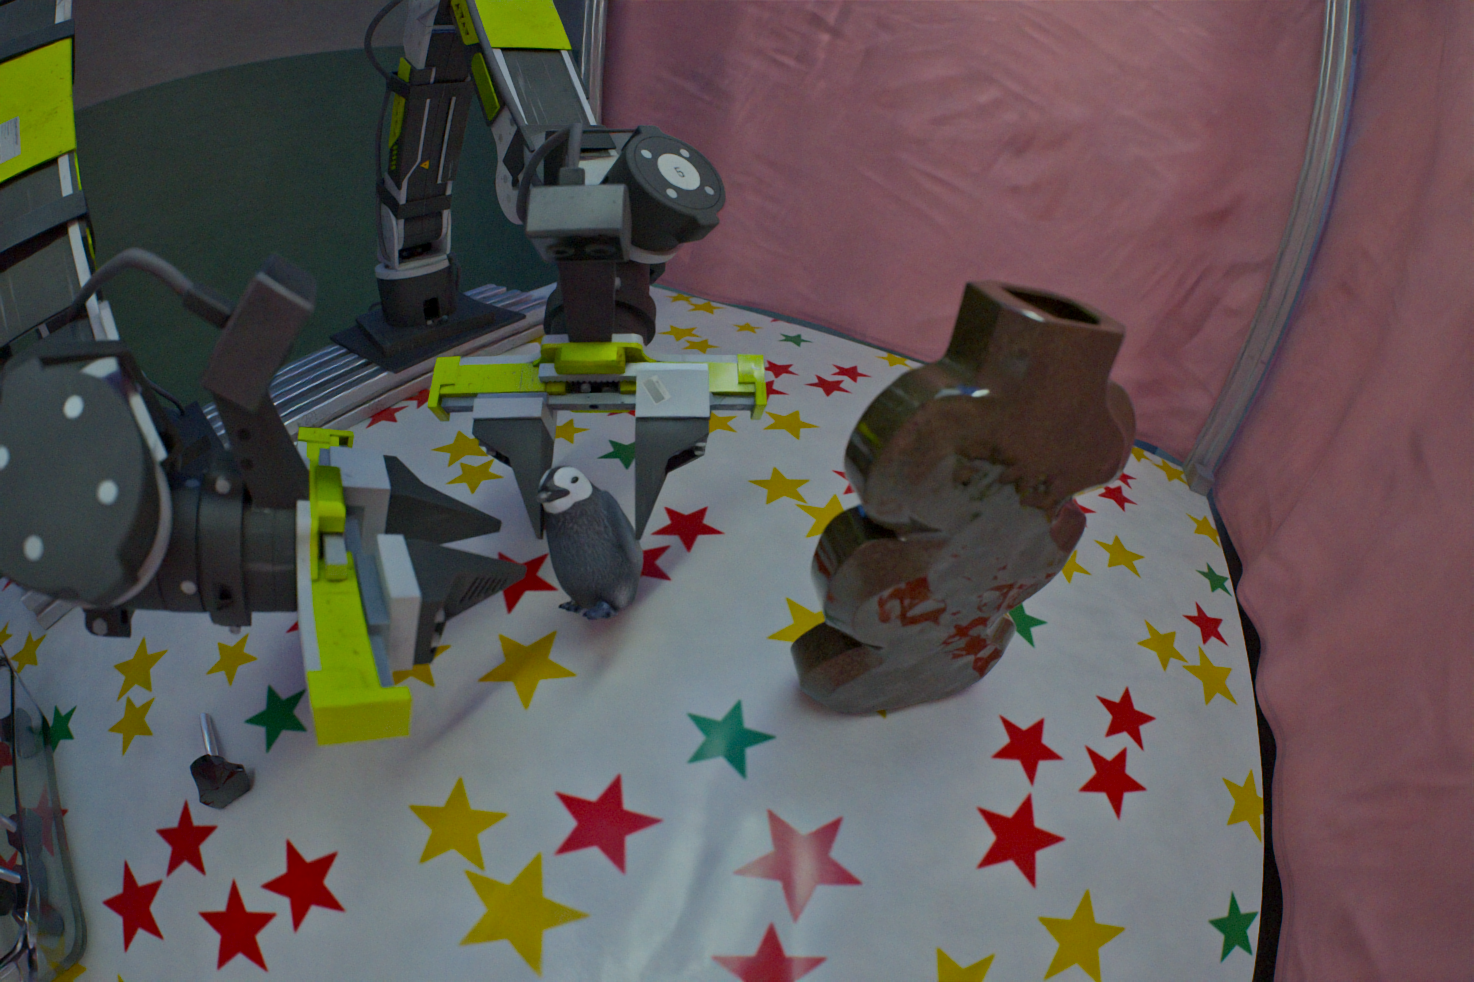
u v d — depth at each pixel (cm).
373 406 49.5
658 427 27.5
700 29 60.7
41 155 6.9
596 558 25.8
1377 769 12.7
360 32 77.1
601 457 47.2
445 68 34.7
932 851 22.2
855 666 25.1
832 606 22.1
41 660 18.3
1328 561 26.4
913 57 50.8
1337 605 22.3
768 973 17.2
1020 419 16.4
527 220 19.8
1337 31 17.6
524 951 16.8
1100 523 45.2
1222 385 49.9
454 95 37.5
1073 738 27.3
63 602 22.1
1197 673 30.7
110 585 7.5
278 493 15.6
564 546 25.9
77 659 20.1
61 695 17.3
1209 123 35.9
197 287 10.9
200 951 10.7
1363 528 22.5
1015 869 20.9
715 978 16.9
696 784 25.0
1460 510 12.2
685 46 63.4
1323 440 31.1
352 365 50.6
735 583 36.7
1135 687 30.1
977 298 16.0
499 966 15.9
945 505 18.3
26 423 6.1
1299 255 34.4
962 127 52.8
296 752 22.0
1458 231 11.2
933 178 58.2
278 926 13.9
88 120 36.2
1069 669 31.7
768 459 49.0
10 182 6.0
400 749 23.9
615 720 27.6
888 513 18.9
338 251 102.9
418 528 23.3
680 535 40.1
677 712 28.4
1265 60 27.9
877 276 69.0
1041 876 20.4
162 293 68.0
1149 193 44.4
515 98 27.4
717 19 58.4
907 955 17.7
